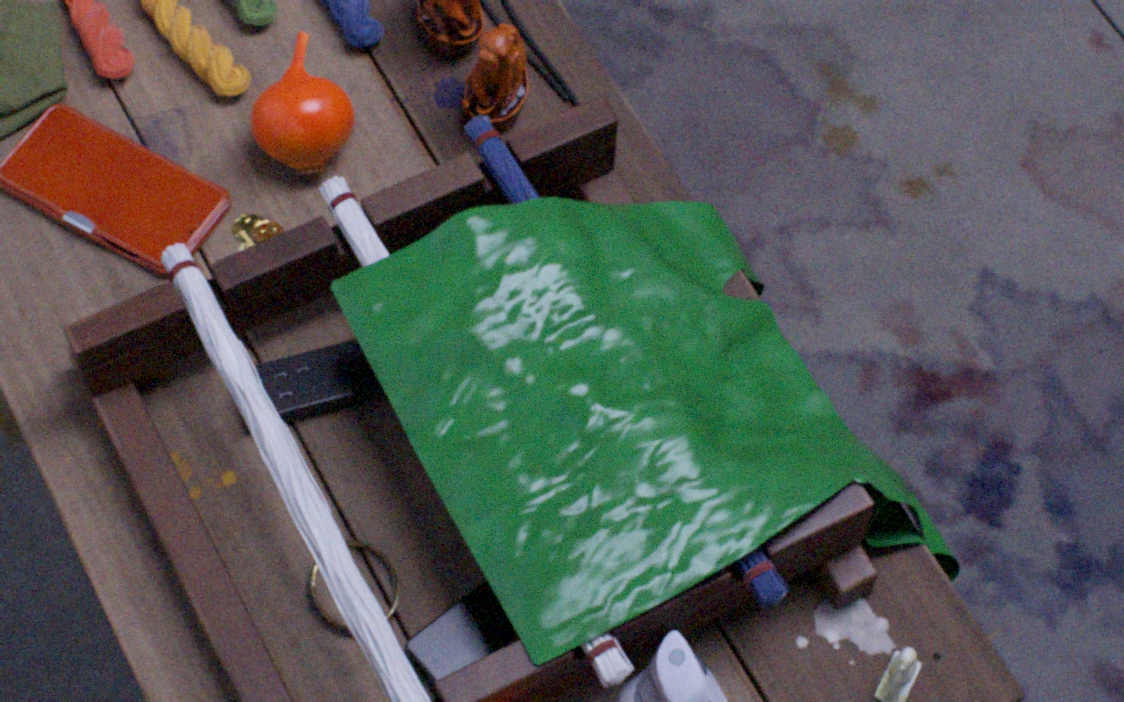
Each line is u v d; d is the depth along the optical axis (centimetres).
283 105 153.8
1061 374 239.3
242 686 136.7
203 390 150.4
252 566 144.0
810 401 147.4
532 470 136.6
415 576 143.9
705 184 250.7
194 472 147.3
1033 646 223.7
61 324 152.7
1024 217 249.3
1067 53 260.8
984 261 246.3
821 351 240.2
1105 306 243.7
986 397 237.8
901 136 254.5
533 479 136.2
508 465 136.8
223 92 160.8
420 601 143.0
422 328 141.3
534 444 137.4
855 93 257.4
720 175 251.3
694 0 263.7
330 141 155.1
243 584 143.4
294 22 165.9
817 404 147.4
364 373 149.2
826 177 251.5
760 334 149.5
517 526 134.8
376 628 132.2
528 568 133.6
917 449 234.5
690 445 137.5
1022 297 244.1
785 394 147.1
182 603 142.7
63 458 147.6
